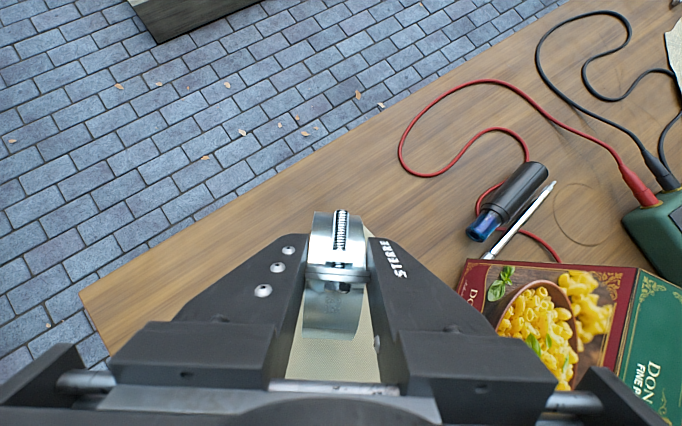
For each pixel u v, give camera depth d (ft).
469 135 0.923
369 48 4.168
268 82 3.848
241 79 3.827
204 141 3.542
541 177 0.809
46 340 2.858
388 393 0.197
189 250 0.742
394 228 0.819
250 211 0.784
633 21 1.138
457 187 0.873
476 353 0.193
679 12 1.182
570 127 0.941
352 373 0.712
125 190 3.295
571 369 0.397
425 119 0.919
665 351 0.359
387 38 4.252
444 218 0.844
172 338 0.191
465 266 0.779
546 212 0.887
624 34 1.115
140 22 3.840
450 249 0.823
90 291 0.694
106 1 3.860
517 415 0.190
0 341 2.817
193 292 0.719
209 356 0.179
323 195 0.819
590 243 0.879
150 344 0.185
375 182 0.847
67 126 3.398
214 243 0.753
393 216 0.828
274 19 4.100
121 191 3.288
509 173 0.906
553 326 0.452
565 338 0.425
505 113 0.960
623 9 1.148
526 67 1.019
